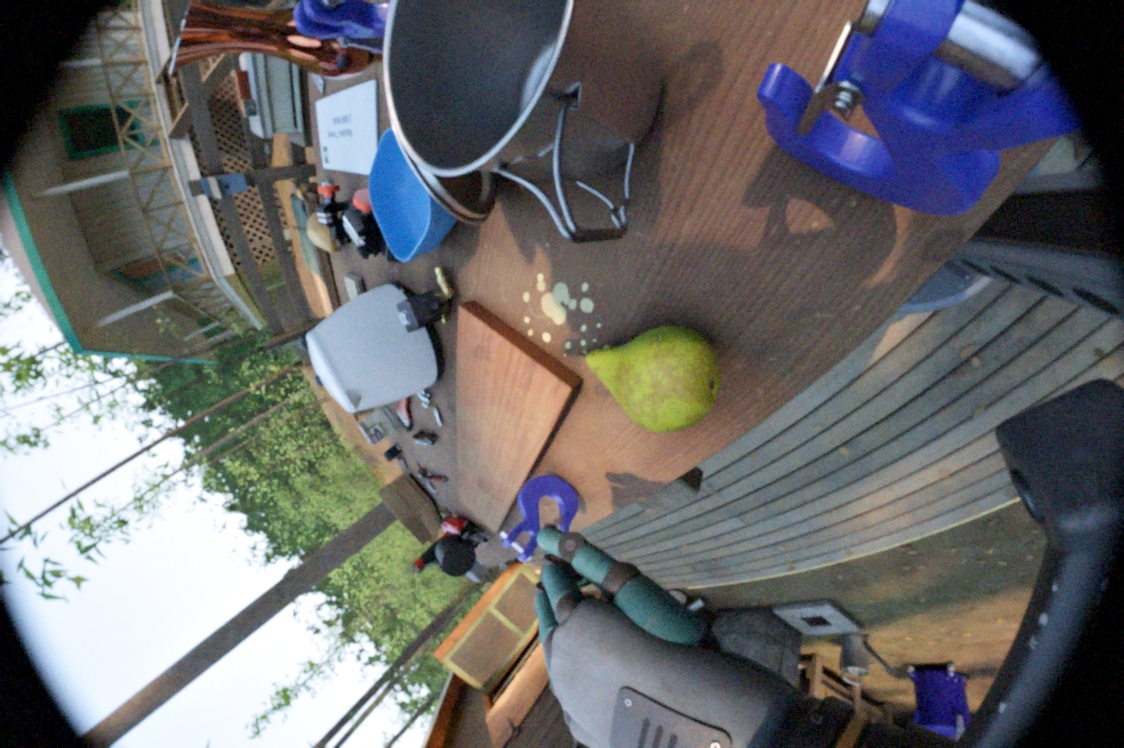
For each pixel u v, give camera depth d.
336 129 0.244
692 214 0.119
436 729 2.201
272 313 1.998
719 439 0.174
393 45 0.064
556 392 0.224
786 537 0.977
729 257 0.119
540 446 0.282
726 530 1.186
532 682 2.121
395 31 0.060
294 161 1.399
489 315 0.246
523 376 0.239
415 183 0.212
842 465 0.705
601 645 0.080
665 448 0.208
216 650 1.215
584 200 0.148
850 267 0.086
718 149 0.095
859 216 0.074
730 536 1.189
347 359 0.261
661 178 0.118
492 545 0.877
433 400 0.461
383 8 0.073
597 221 0.151
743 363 0.141
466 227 0.213
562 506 0.302
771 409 0.142
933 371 0.429
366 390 0.286
